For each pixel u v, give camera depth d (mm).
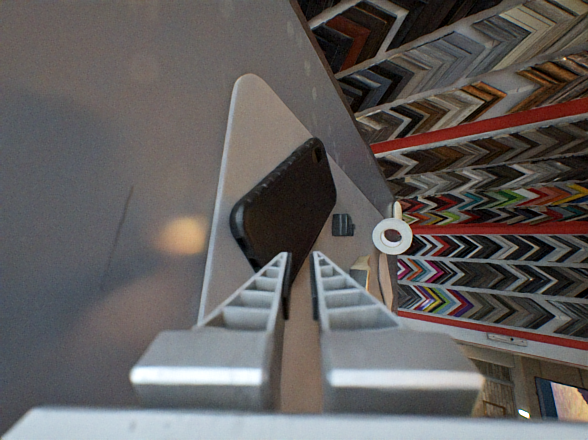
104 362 91
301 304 214
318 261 97
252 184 161
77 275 85
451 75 1038
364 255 410
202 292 128
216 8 144
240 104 153
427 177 1650
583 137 1128
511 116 1158
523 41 877
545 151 1241
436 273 2009
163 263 112
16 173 73
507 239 1870
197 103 131
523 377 4731
